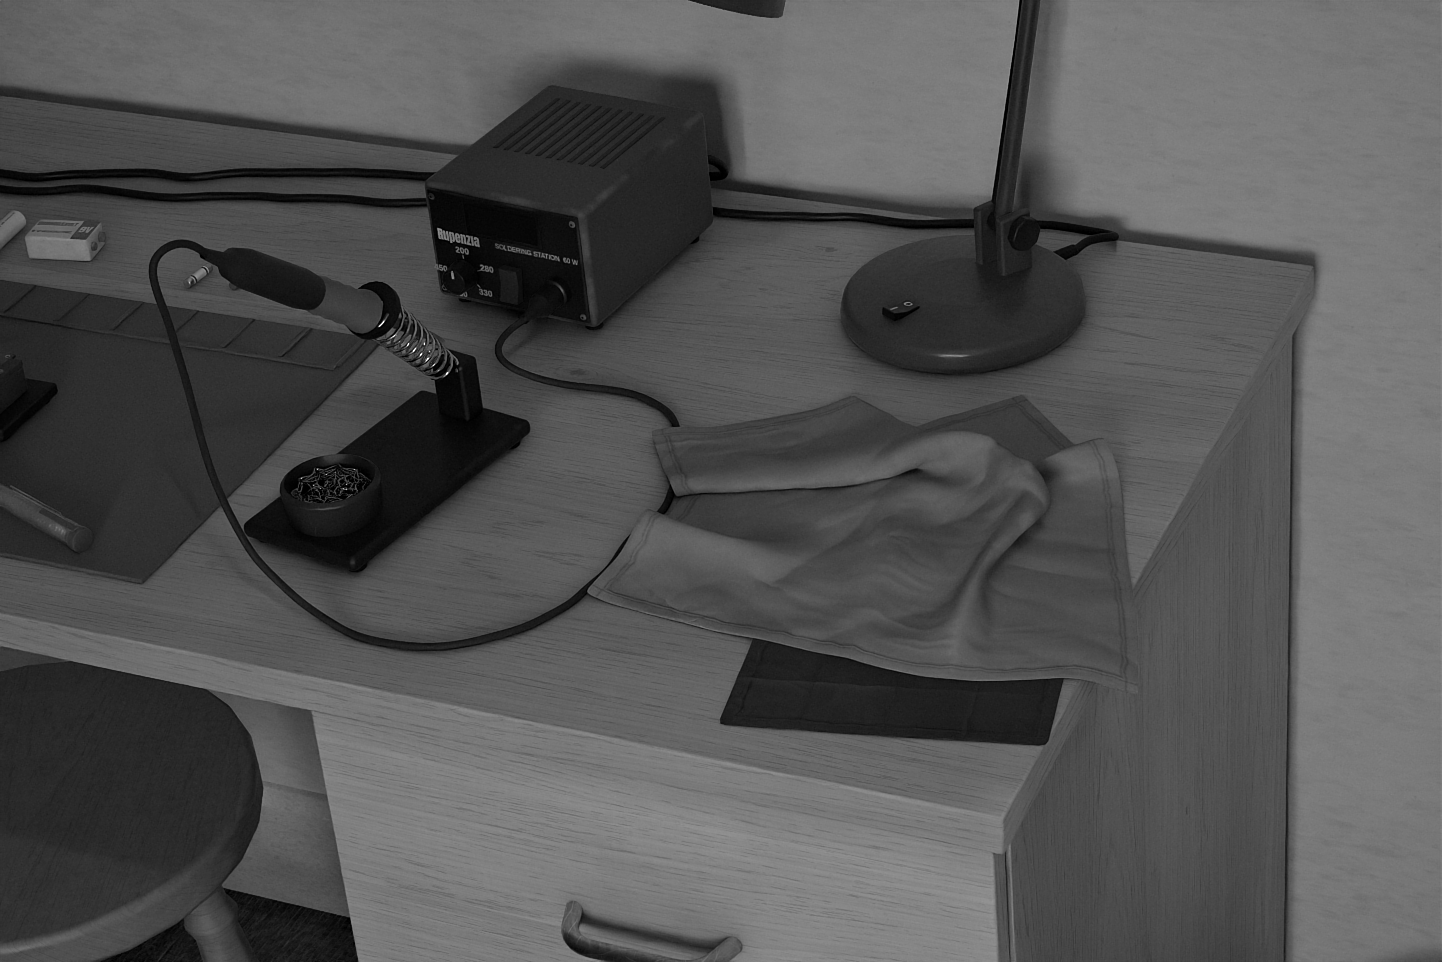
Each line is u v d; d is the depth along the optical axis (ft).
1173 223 6.767
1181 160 6.679
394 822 5.829
